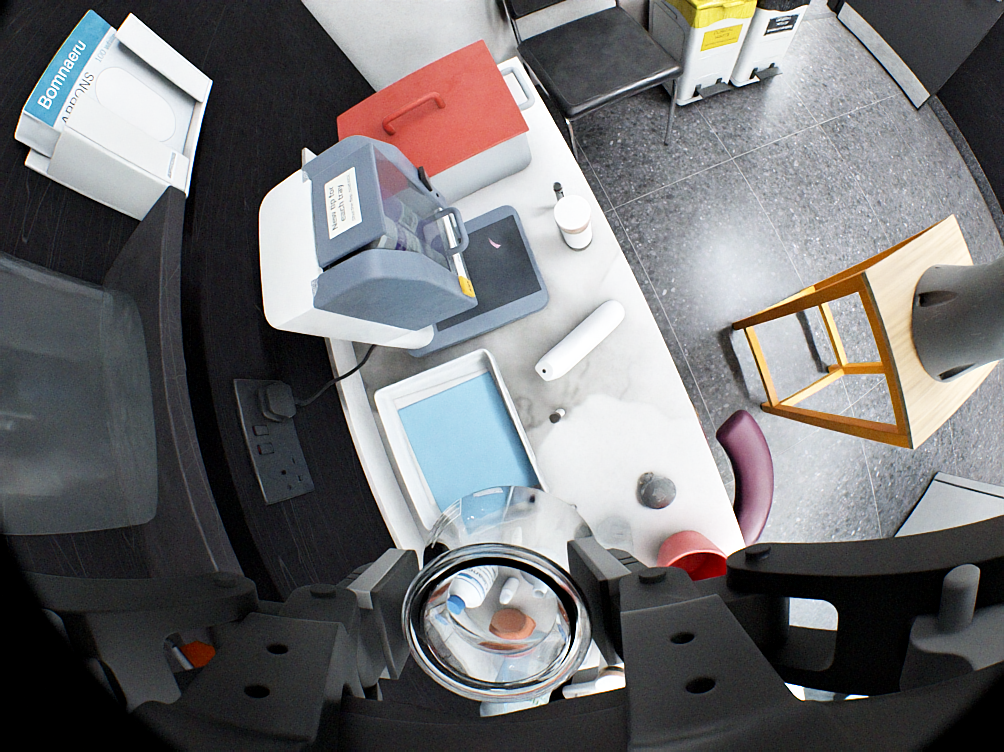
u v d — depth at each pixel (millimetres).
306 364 455
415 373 547
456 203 605
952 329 371
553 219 571
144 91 204
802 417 890
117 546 84
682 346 1341
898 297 485
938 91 1232
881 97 1427
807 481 1113
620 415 488
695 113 1561
